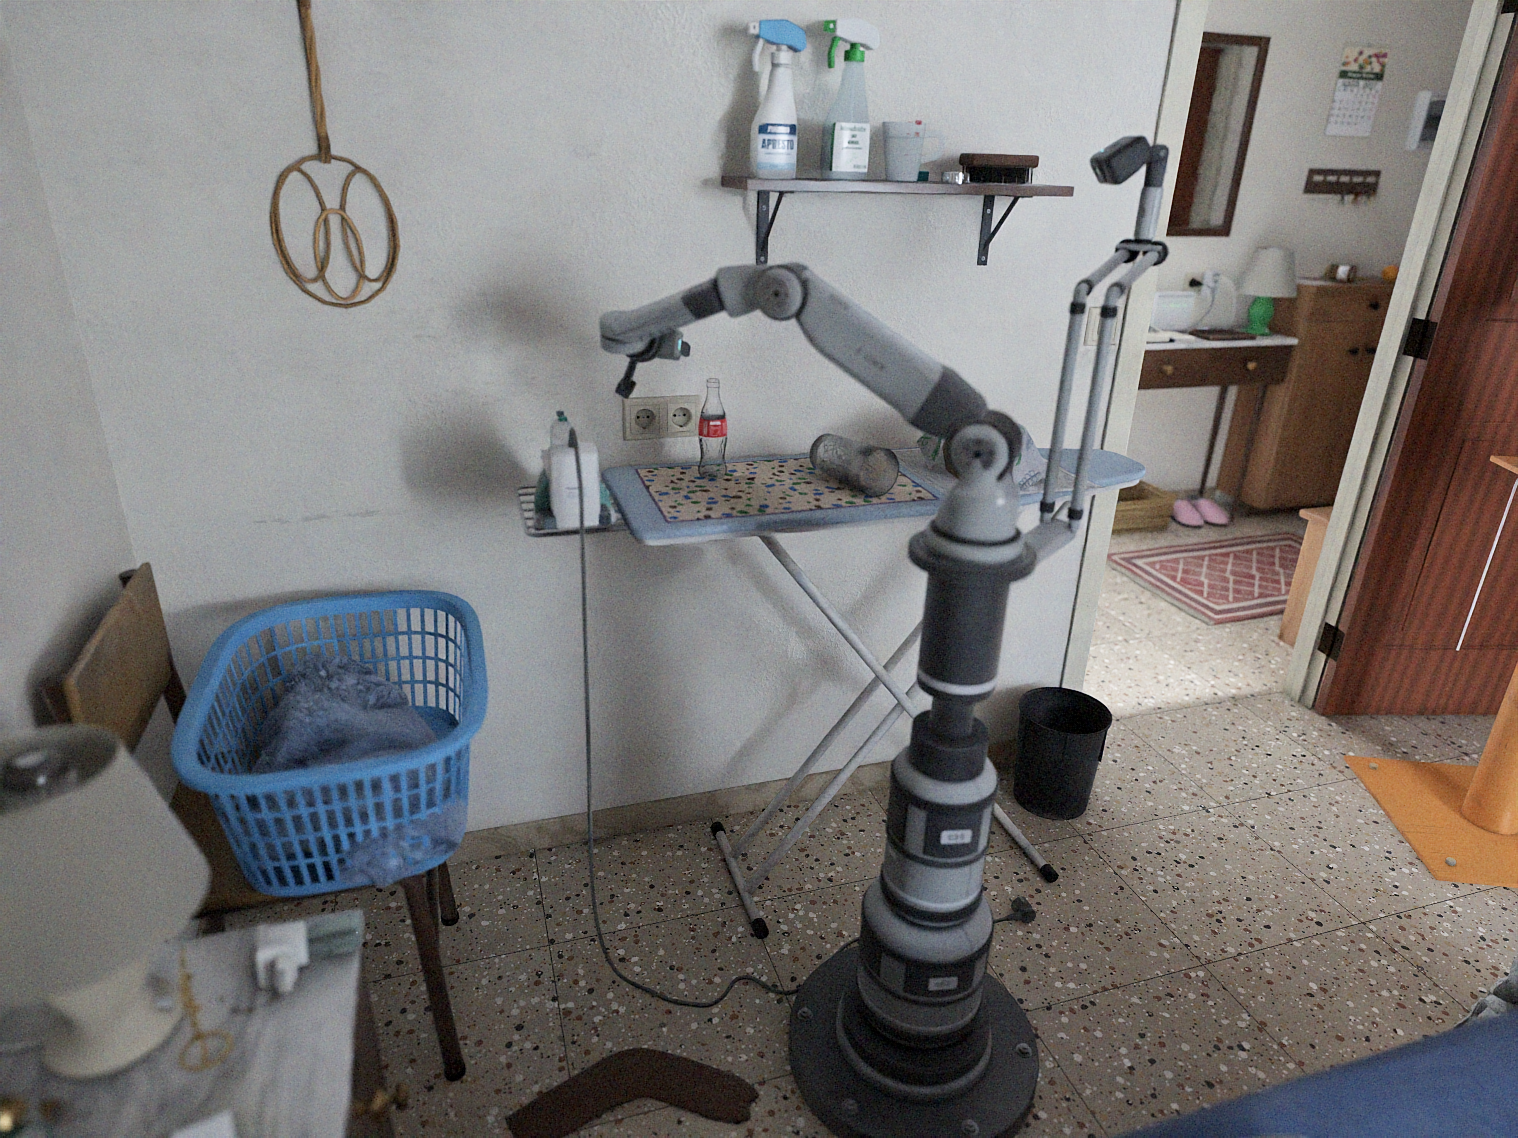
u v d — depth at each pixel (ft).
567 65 5.120
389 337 5.363
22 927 2.758
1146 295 6.719
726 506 5.222
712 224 5.666
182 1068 3.194
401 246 5.207
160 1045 3.267
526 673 6.412
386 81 4.898
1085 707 7.577
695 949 6.101
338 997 3.477
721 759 7.175
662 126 5.378
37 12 4.386
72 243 4.755
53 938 2.792
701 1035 5.509
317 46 4.754
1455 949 6.289
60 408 4.569
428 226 5.210
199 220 4.880
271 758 4.803
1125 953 6.175
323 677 5.214
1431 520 8.202
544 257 5.451
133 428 5.147
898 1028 4.963
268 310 5.129
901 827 4.650
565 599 6.294
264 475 5.438
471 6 4.887
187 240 4.897
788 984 5.865
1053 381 6.801
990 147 6.006
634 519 5.006
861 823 7.302
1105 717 7.372
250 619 5.256
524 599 6.206
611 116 5.279
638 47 5.190
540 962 5.968
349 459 5.546
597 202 5.426
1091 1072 5.359
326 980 3.545
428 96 4.979
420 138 5.041
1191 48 6.121
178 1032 3.321
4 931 2.750
